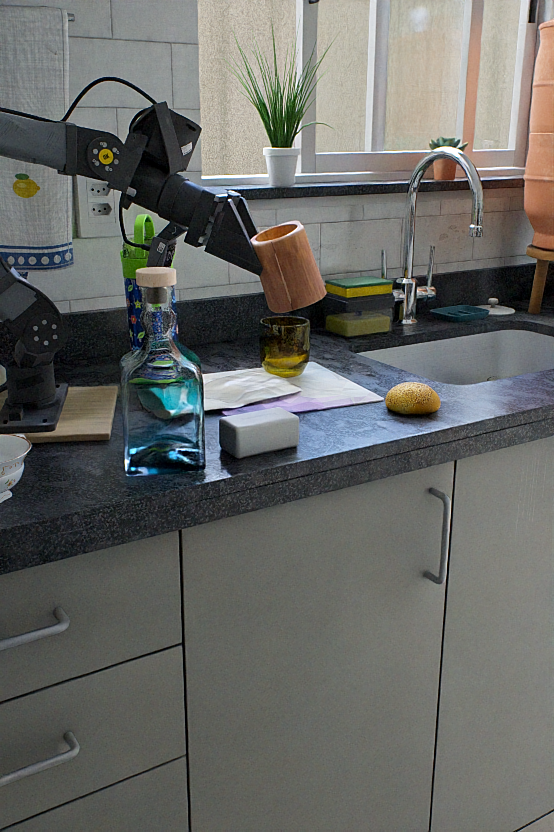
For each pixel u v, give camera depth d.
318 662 1.169
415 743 1.327
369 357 1.627
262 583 1.080
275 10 2.788
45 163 1.071
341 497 1.111
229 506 0.993
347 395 1.273
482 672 1.368
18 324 1.109
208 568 1.030
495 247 1.923
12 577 0.899
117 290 1.483
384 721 1.274
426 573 1.231
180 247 1.523
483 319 1.794
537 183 1.743
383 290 1.630
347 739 1.242
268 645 1.113
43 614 0.930
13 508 0.899
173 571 1.004
